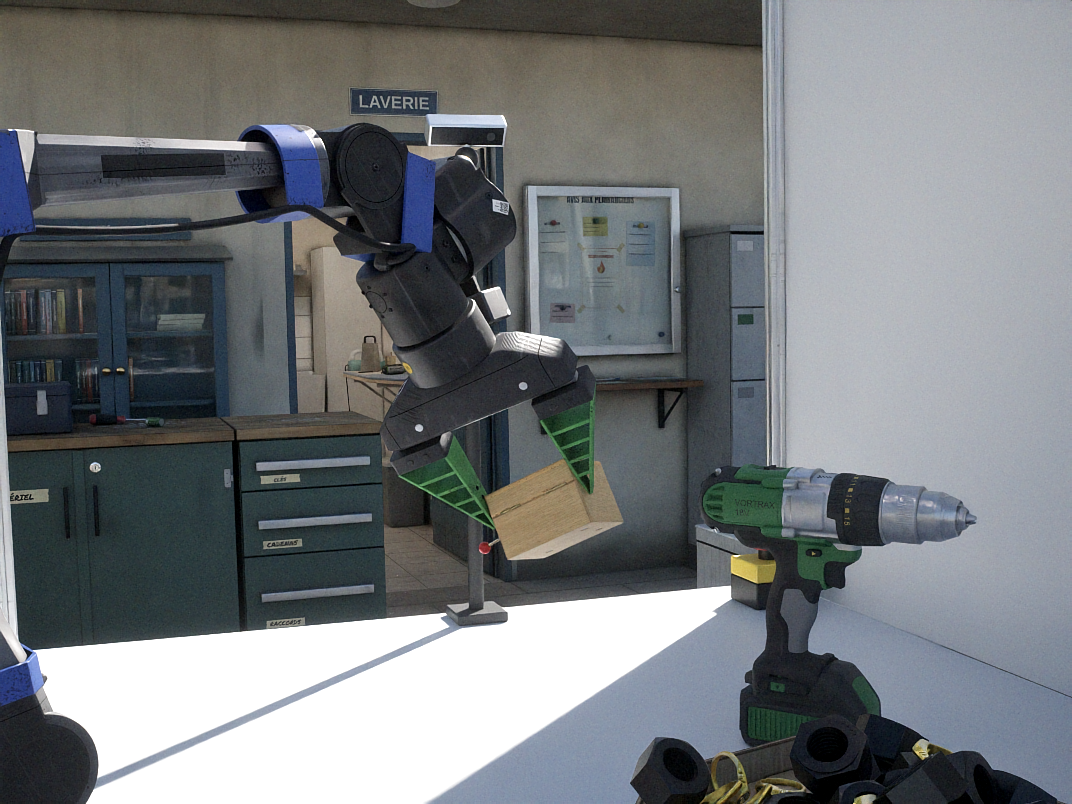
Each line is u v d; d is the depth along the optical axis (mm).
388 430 850
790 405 1590
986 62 1198
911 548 1354
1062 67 1100
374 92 5462
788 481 989
